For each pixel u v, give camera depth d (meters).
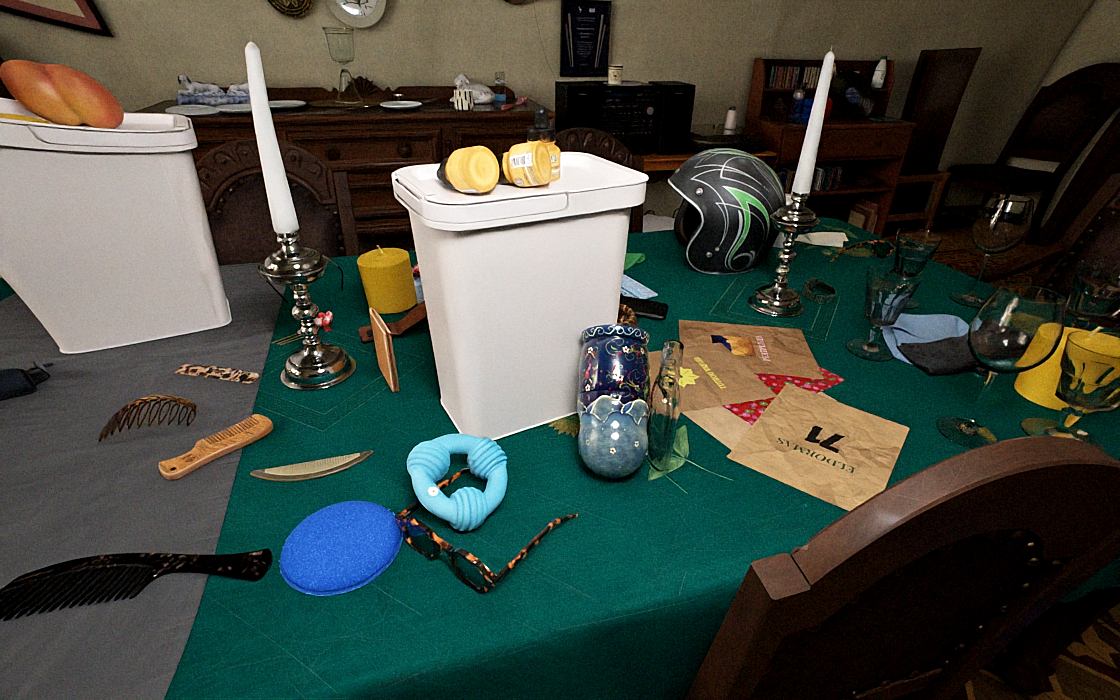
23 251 0.884
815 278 1.255
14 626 0.569
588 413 0.713
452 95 2.755
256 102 0.735
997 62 3.683
